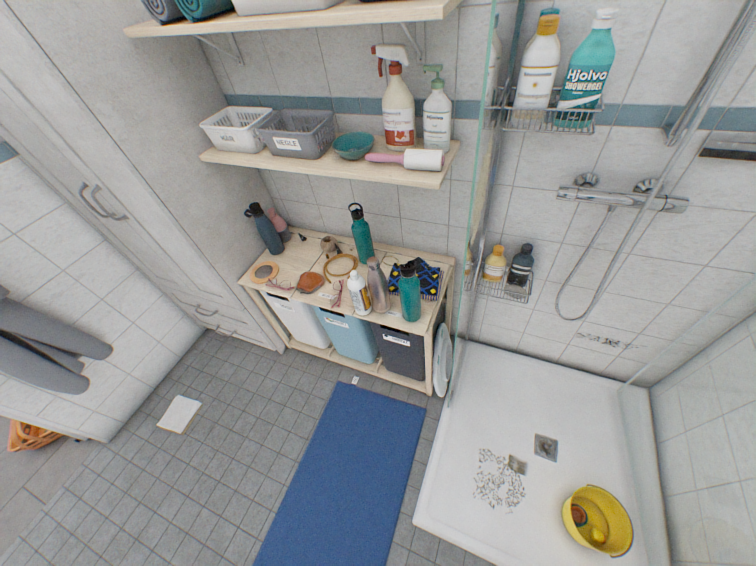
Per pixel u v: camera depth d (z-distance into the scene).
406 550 1.201
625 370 1.448
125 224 1.217
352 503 1.314
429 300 1.178
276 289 1.304
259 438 1.534
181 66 0.981
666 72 0.668
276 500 1.358
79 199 1.223
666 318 1.144
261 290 1.320
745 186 0.764
